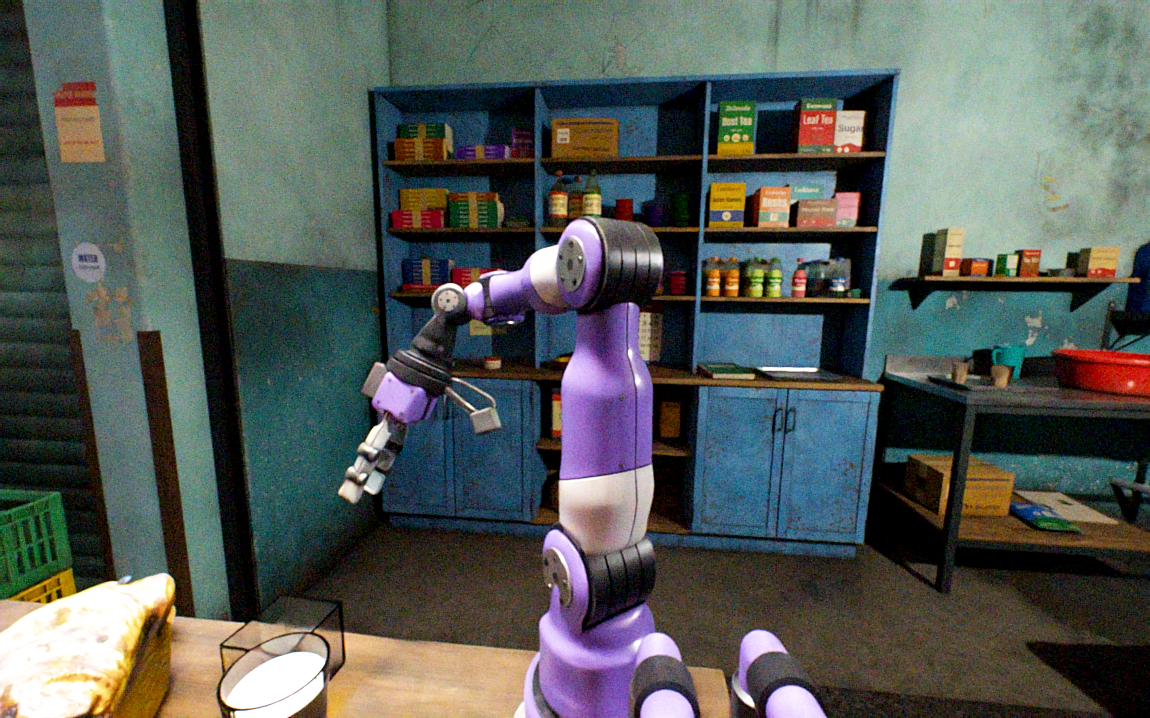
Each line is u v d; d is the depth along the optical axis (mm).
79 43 1059
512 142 2096
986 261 1995
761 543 2050
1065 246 2048
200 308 1279
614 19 2111
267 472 1551
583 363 312
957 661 1460
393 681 493
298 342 1681
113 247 1126
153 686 449
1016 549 1738
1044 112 1982
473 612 1654
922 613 1679
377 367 469
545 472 2396
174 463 1226
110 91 1068
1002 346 1999
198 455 1298
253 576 1456
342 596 1731
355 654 529
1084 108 1964
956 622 1635
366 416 2137
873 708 1287
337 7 1848
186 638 550
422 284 2219
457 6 2176
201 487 1310
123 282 1137
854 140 1967
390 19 2218
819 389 1896
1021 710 1287
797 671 160
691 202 2184
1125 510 2183
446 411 2077
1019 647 1522
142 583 451
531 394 2021
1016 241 2066
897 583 1852
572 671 328
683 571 1914
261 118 1485
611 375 303
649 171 2143
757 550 2057
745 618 1641
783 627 1599
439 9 2187
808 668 1425
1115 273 1922
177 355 1229
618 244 290
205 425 1317
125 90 1085
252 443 1485
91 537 1469
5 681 325
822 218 1940
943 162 2051
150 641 439
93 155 1095
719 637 1549
